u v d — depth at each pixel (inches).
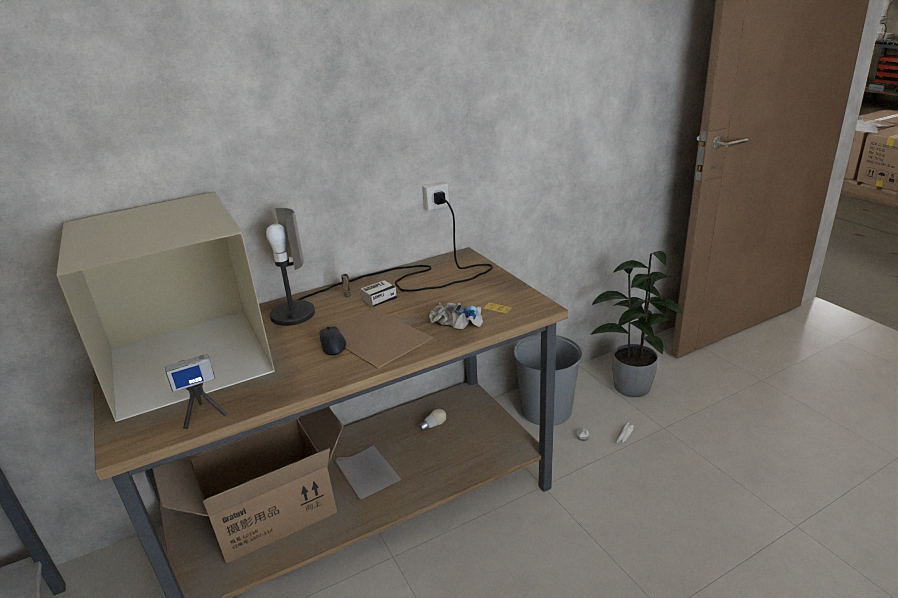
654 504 82.60
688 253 102.98
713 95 90.06
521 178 90.27
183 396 60.60
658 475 87.31
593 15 85.00
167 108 64.37
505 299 75.08
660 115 98.53
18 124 58.50
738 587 70.51
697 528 78.53
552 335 73.93
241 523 69.37
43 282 65.16
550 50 83.96
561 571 74.21
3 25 54.87
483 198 88.45
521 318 70.72
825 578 70.60
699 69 98.65
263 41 66.27
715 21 86.01
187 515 77.42
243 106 67.97
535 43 82.42
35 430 70.88
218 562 70.66
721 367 109.65
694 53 96.76
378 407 94.55
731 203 102.16
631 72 92.21
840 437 91.54
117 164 64.18
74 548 79.26
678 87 98.00
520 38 81.04
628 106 94.58
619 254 106.84
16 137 58.84
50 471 73.68
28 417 69.91
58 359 69.05
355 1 69.18
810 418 95.86
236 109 67.75
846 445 89.93
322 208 77.31
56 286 65.96
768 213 108.39
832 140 109.22
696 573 72.62
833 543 74.84
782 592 69.47
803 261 120.53
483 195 88.25
